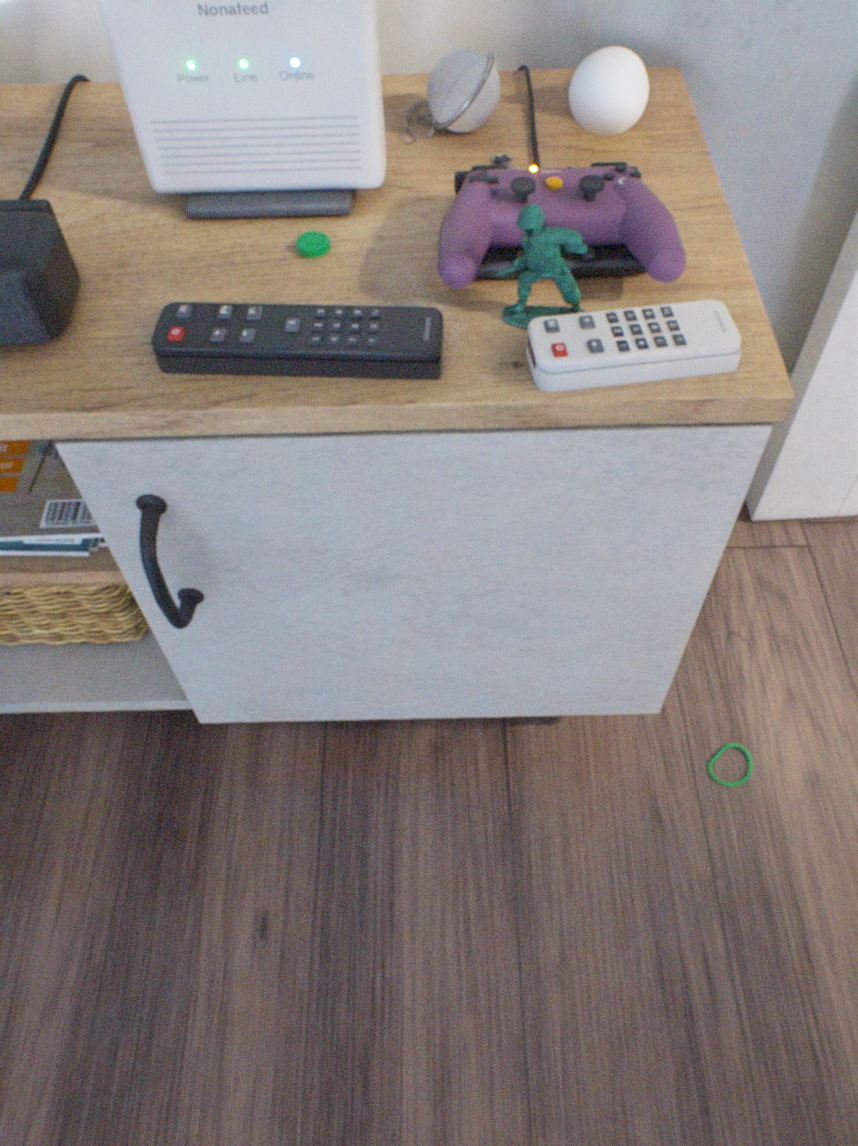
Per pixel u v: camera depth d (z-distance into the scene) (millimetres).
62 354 574
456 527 637
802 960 823
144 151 625
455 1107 762
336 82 588
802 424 977
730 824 898
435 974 823
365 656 781
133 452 571
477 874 875
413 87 763
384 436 563
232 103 598
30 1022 807
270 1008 809
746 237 993
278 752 954
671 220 571
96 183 687
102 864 888
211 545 650
